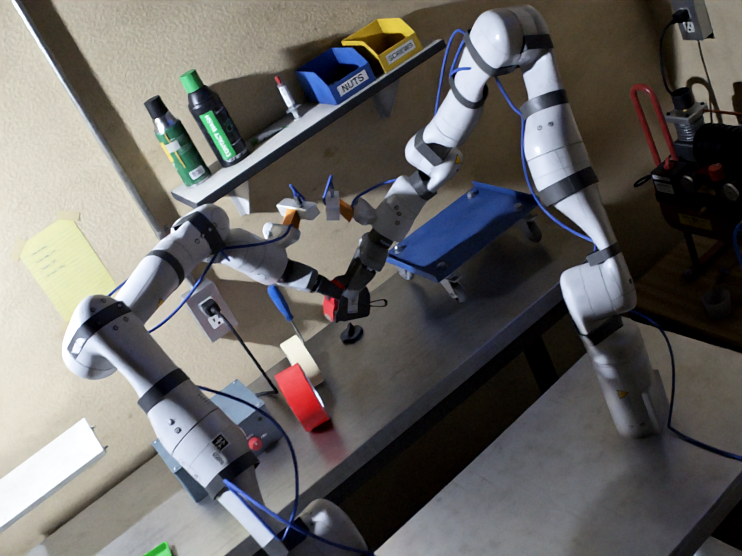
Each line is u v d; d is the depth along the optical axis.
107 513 1.792
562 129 1.325
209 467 1.153
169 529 1.657
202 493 1.688
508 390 2.406
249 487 1.152
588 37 2.263
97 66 1.680
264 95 1.865
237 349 1.973
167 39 1.735
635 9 2.322
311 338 2.018
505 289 1.832
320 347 1.968
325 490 1.601
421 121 2.071
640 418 1.440
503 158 2.215
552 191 1.337
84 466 1.618
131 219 1.786
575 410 1.594
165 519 1.689
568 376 1.680
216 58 1.794
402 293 2.004
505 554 1.391
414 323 1.879
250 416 1.701
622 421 1.459
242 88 1.837
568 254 1.834
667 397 1.515
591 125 2.336
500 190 1.987
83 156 1.708
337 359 1.896
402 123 2.047
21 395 1.753
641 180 2.282
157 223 1.796
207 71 1.792
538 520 1.419
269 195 1.925
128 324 1.205
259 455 1.731
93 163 1.721
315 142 1.950
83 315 1.184
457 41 2.069
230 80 1.820
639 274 2.560
